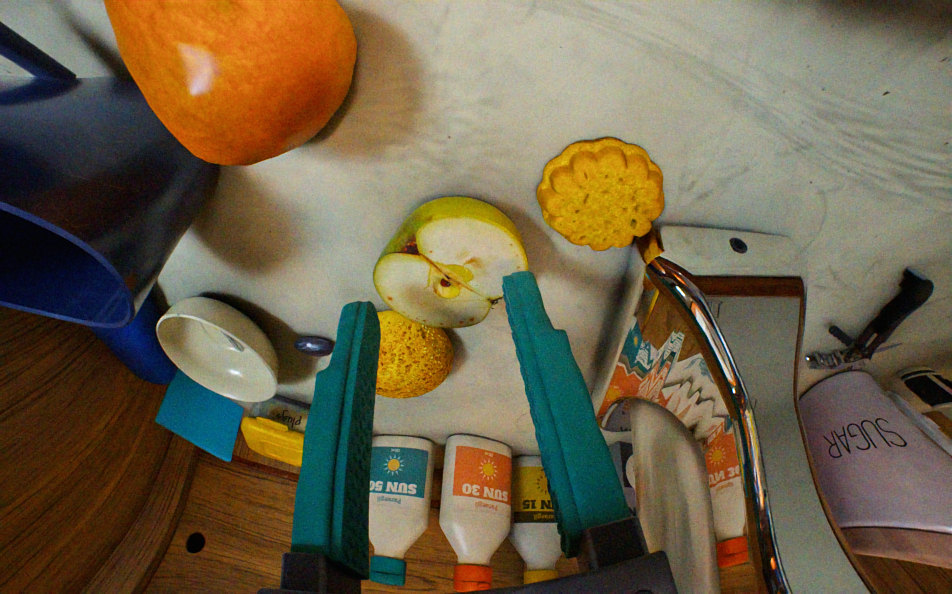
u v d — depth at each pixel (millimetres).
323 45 89
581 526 77
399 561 320
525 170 174
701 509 172
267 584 334
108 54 122
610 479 84
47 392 226
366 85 142
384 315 238
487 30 125
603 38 123
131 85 123
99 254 96
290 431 326
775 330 157
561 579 60
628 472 375
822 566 102
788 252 175
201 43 70
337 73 99
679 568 159
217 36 71
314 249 213
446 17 120
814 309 231
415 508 349
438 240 163
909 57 115
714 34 113
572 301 239
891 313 223
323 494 88
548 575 342
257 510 387
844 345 264
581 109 149
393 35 125
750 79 124
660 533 182
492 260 170
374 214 195
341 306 249
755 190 168
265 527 377
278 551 364
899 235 175
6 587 241
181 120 81
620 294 232
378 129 159
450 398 333
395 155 169
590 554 71
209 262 220
